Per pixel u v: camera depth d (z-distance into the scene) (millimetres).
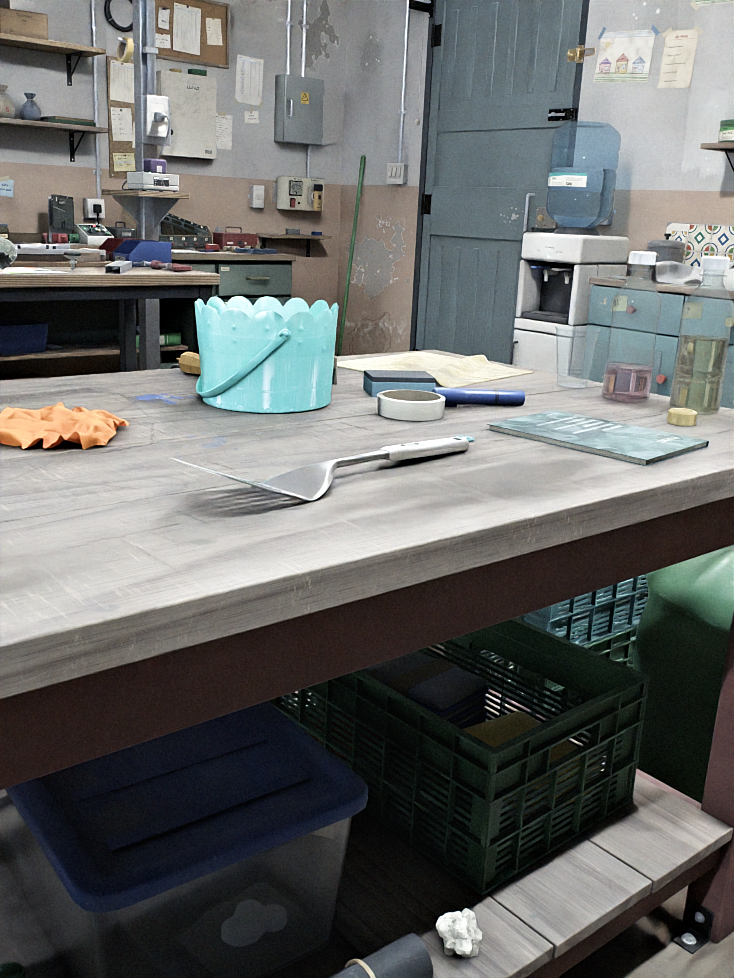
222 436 1048
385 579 725
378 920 1129
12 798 1006
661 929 1419
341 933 1106
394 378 1306
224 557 690
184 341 4765
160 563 672
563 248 3787
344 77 5286
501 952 1089
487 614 891
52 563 663
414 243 5048
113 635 586
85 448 963
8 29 3991
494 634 1529
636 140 3939
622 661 1935
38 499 801
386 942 1096
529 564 913
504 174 4527
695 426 1218
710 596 1528
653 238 3943
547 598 945
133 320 3005
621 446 1059
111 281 2421
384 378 1303
